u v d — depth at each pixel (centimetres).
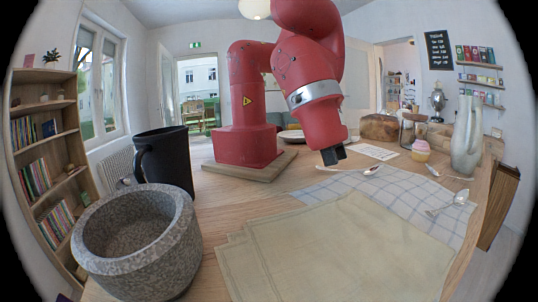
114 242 10.0
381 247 12.8
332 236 16.0
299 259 13.7
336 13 18.6
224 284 11.5
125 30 153.8
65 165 65.9
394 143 50.2
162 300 6.4
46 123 40.3
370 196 22.9
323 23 18.9
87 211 8.2
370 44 219.0
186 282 8.2
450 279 5.2
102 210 9.9
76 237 5.1
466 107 18.9
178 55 275.7
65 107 65.2
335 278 10.9
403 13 137.1
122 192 12.5
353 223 17.4
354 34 253.1
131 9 144.1
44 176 35.0
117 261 5.0
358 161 37.5
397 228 14.5
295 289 10.5
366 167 33.7
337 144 21.0
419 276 7.7
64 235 40.7
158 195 13.8
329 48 22.4
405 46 319.6
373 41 215.7
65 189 64.6
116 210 11.5
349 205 21.0
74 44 64.6
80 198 75.4
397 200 20.1
